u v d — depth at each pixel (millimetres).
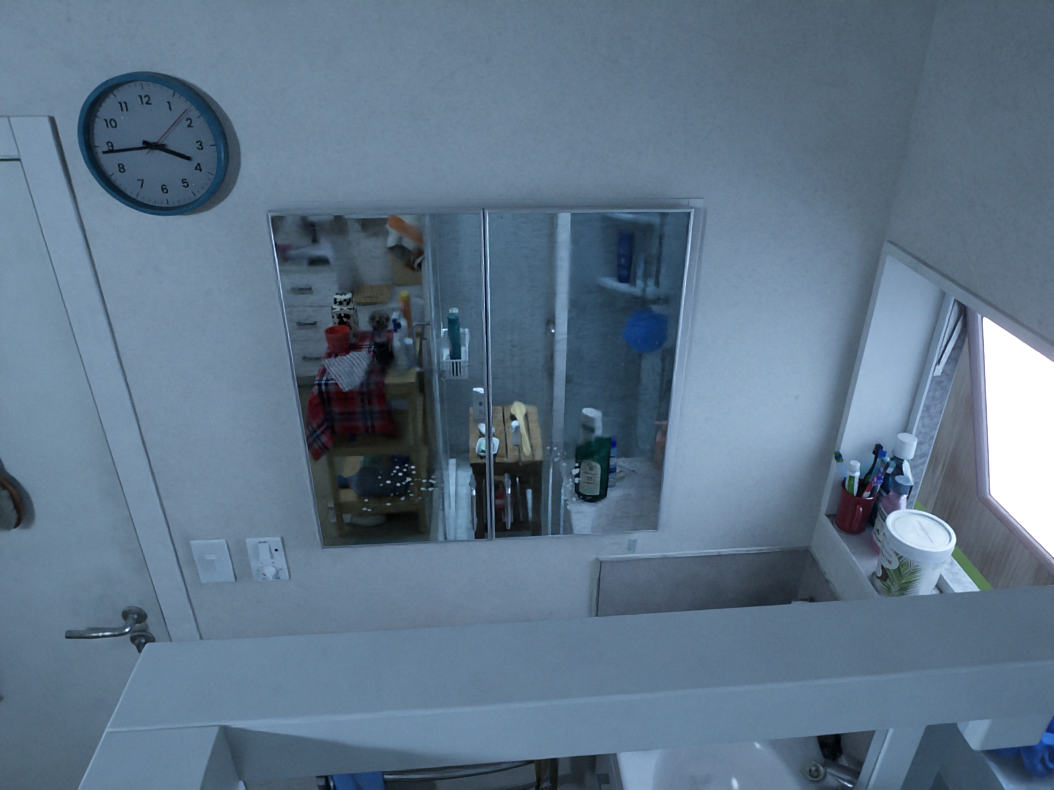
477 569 1680
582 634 398
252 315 1340
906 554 1358
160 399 1401
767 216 1349
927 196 1254
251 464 1489
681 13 1173
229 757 351
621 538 1679
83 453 1444
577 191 1293
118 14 1094
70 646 1676
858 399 1512
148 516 1510
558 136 1245
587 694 365
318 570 1636
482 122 1222
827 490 1631
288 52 1143
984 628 406
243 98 1168
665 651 389
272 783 1969
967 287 1159
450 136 1228
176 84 1120
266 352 1377
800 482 1655
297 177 1234
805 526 1719
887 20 1208
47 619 1632
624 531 1627
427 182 1260
